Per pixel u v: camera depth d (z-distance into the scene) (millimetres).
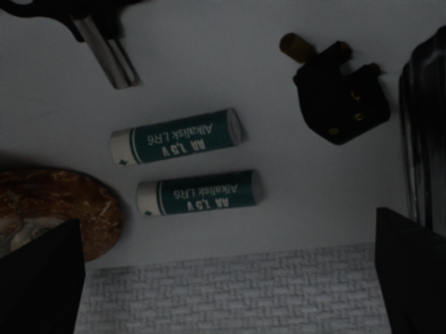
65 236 165
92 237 472
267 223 483
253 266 515
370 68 400
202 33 397
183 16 391
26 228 471
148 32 398
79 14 390
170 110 430
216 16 390
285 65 407
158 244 500
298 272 507
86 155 453
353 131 397
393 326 166
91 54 408
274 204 472
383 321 481
